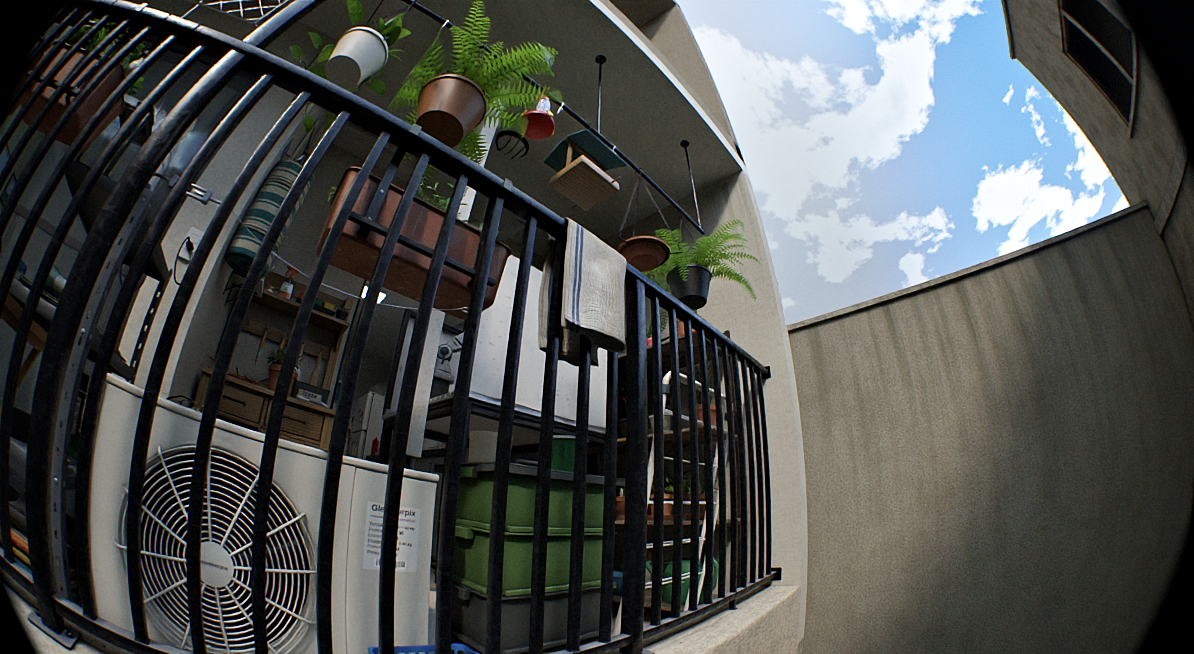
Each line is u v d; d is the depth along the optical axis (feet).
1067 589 2.228
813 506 7.833
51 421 0.413
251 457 1.577
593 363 3.239
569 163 3.852
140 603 0.544
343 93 1.802
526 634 2.454
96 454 0.790
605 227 9.640
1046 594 2.683
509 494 2.754
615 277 3.157
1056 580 2.615
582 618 2.863
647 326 8.106
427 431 6.401
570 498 3.161
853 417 7.846
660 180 8.071
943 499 5.645
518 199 2.749
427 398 3.307
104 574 0.578
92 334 0.928
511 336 2.485
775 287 6.426
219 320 4.154
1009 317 5.373
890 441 7.011
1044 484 3.796
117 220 0.781
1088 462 2.924
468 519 2.897
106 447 0.861
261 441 1.645
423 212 2.326
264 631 0.960
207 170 2.939
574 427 5.447
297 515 1.655
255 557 1.075
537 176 8.105
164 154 0.999
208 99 1.173
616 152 4.767
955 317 6.489
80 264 0.597
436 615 1.621
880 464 7.018
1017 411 4.820
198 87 1.061
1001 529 4.319
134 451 0.774
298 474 1.762
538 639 1.935
